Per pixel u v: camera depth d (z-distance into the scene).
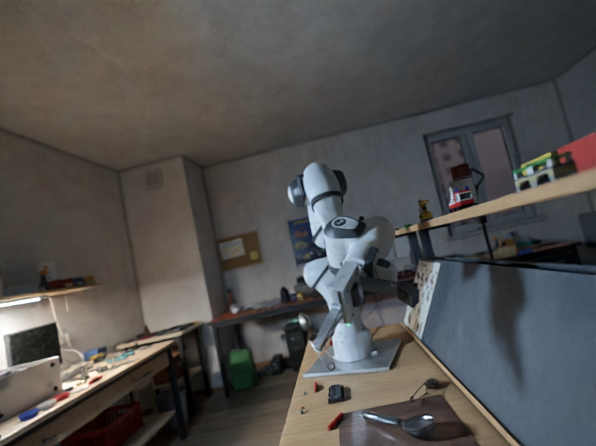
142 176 3.864
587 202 4.005
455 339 1.010
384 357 1.235
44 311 2.547
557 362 0.582
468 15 2.445
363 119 4.039
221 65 2.373
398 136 4.246
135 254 3.810
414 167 4.204
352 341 1.282
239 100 2.922
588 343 0.530
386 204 4.203
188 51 2.151
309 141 4.338
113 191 3.734
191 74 2.397
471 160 4.251
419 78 3.278
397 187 4.205
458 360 0.954
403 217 4.175
